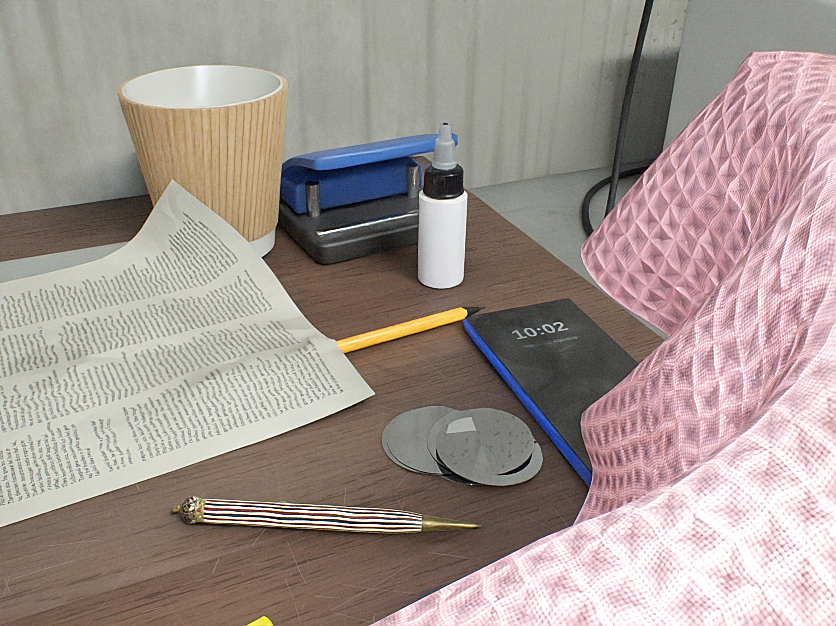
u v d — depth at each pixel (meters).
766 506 0.145
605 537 0.157
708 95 0.680
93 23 0.583
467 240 0.587
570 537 0.163
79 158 0.623
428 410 0.412
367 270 0.545
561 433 0.386
